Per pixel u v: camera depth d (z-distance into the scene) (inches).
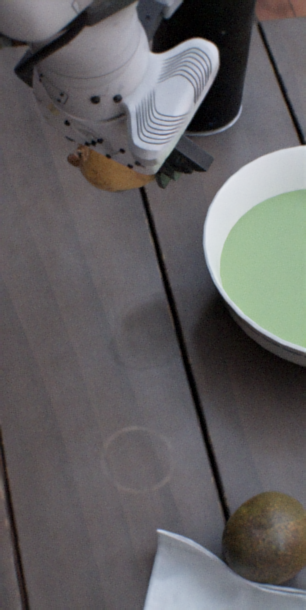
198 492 40.12
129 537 39.08
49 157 48.17
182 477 40.41
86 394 42.06
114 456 40.74
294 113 50.31
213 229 42.38
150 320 43.95
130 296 44.51
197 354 43.22
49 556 38.56
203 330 43.81
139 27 29.01
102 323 43.78
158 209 46.91
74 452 40.75
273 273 42.93
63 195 47.09
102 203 46.95
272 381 42.72
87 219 46.47
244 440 41.32
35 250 45.50
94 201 46.99
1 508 39.43
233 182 43.15
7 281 44.63
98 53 27.44
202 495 40.06
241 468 40.70
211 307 44.41
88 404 41.84
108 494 39.92
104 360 42.89
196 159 34.17
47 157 48.17
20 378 42.30
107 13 25.92
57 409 41.66
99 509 39.59
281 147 49.08
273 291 42.48
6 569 38.22
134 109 30.23
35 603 37.62
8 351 42.90
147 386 42.36
